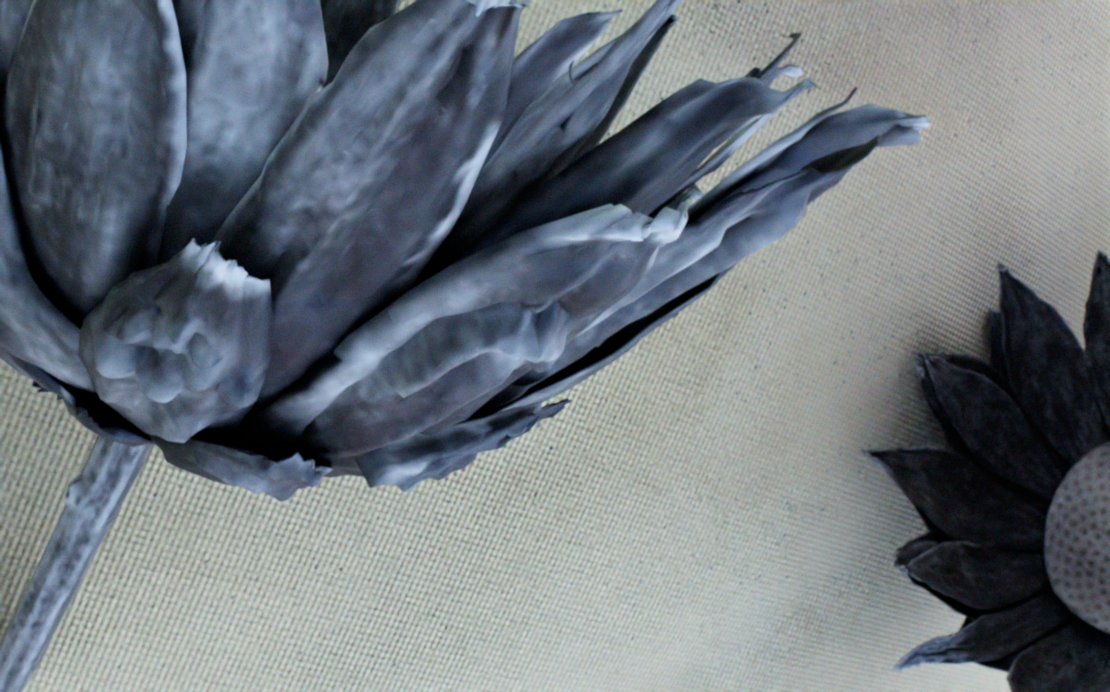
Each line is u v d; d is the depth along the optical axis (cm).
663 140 10.3
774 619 25.6
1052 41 25.2
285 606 21.0
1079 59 25.6
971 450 26.0
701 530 24.1
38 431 18.9
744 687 25.6
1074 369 26.2
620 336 14.7
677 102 10.1
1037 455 26.7
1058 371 26.3
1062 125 25.8
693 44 21.7
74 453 19.1
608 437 22.7
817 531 25.3
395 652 22.0
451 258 11.5
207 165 11.0
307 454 13.3
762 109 10.0
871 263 24.3
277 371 12.2
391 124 9.8
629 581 23.6
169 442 13.4
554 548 22.8
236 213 11.2
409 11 9.3
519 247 10.5
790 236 23.4
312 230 10.7
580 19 9.3
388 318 11.4
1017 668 24.4
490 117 9.9
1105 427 26.7
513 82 9.8
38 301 12.5
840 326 24.3
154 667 20.4
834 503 25.3
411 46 9.4
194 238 10.7
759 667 25.6
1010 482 26.8
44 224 12.1
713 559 24.3
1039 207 26.0
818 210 23.5
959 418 25.6
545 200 10.9
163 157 10.9
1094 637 25.3
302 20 9.9
